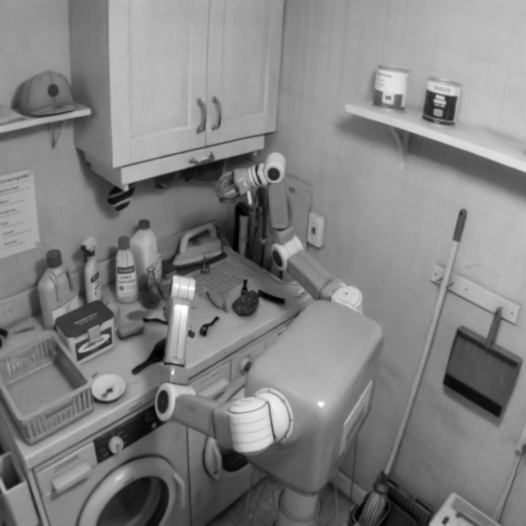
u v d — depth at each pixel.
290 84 1.952
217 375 1.812
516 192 1.393
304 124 1.954
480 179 1.472
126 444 1.563
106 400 1.437
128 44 1.431
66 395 1.330
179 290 1.363
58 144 1.686
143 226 1.941
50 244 1.792
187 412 1.196
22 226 1.676
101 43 1.414
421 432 1.898
